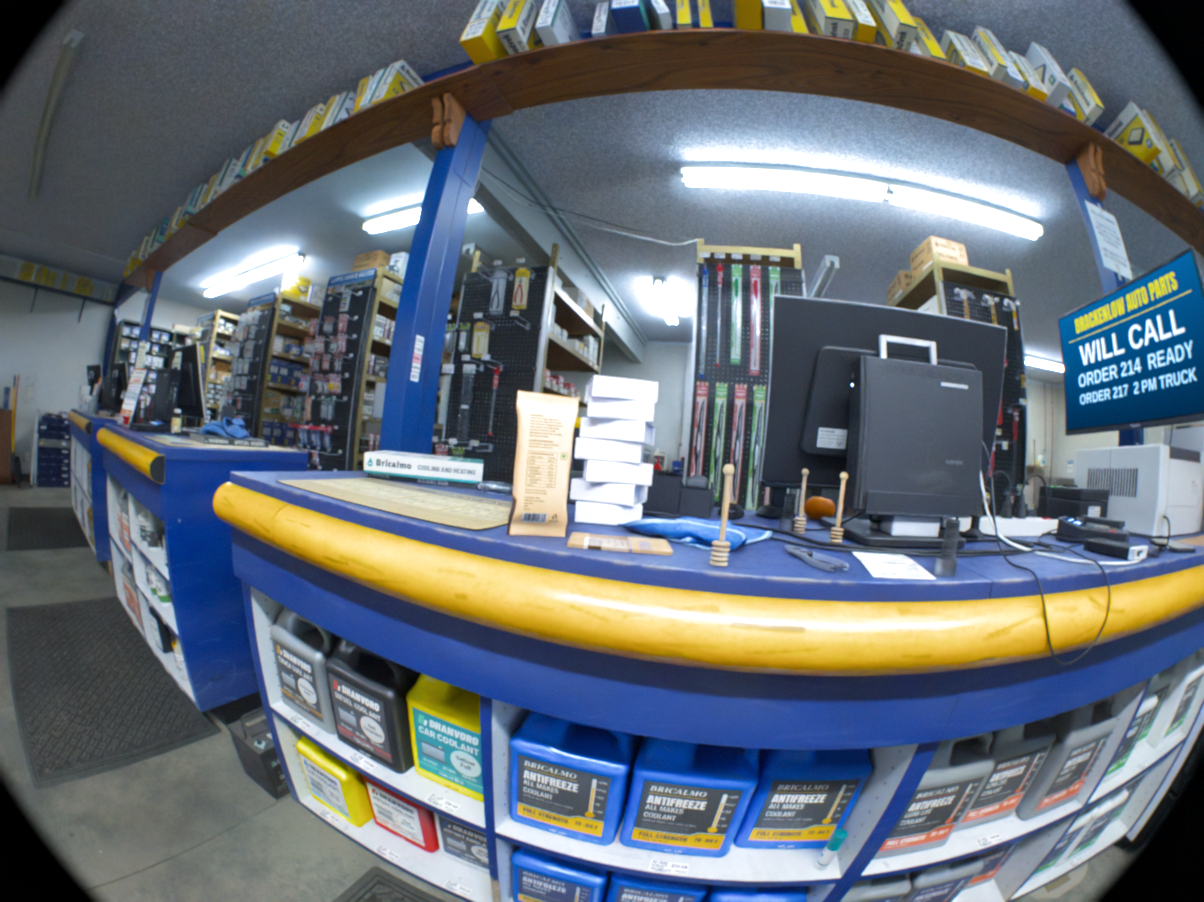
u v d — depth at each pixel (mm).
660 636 392
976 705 314
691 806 466
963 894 272
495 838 494
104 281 2757
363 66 1292
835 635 350
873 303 3625
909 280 2500
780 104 1493
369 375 3075
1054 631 260
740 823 452
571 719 454
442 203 1325
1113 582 253
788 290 2164
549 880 502
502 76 1161
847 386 687
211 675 889
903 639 326
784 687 392
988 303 1717
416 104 1256
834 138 1623
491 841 496
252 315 3331
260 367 3352
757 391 2048
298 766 684
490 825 498
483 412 2609
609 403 673
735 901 409
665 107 1676
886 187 1813
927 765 337
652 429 754
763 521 812
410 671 686
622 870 435
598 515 667
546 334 2604
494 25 1006
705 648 380
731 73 1058
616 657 445
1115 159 481
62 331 2246
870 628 343
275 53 1022
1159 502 337
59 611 780
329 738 632
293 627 697
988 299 1621
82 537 1592
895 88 879
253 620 666
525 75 1161
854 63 845
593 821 493
